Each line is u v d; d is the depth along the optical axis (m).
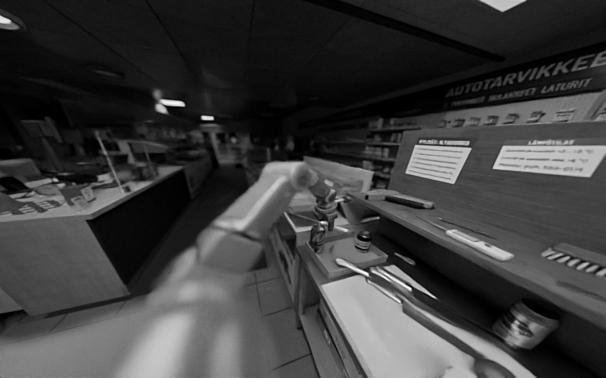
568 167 0.378
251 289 1.331
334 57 1.630
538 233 0.427
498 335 0.427
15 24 1.234
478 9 1.013
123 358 0.082
